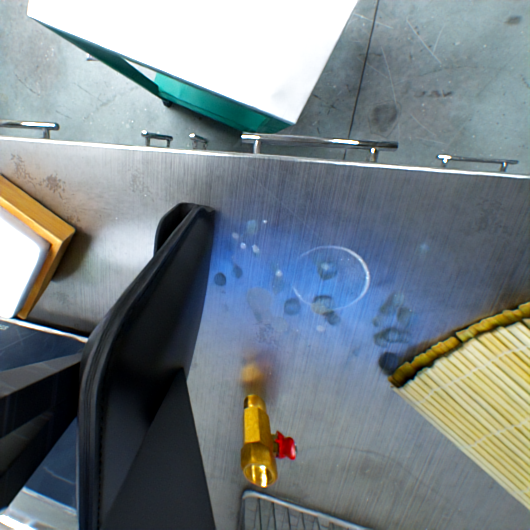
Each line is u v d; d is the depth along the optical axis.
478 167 0.854
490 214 0.143
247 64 0.312
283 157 0.163
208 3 0.307
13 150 0.212
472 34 0.780
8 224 0.171
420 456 0.188
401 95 0.858
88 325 0.239
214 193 0.179
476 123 0.828
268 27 0.298
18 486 0.057
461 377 0.158
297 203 0.167
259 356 0.201
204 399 0.226
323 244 0.169
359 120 0.905
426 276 0.158
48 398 0.063
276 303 0.187
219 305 0.199
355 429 0.196
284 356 0.196
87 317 0.237
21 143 0.209
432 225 0.151
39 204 0.212
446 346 0.162
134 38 0.337
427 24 0.800
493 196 0.141
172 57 0.331
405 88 0.851
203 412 0.230
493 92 0.800
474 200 0.143
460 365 0.157
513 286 0.148
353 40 0.855
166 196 0.188
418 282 0.160
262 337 0.197
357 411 0.192
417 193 0.149
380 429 0.191
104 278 0.221
